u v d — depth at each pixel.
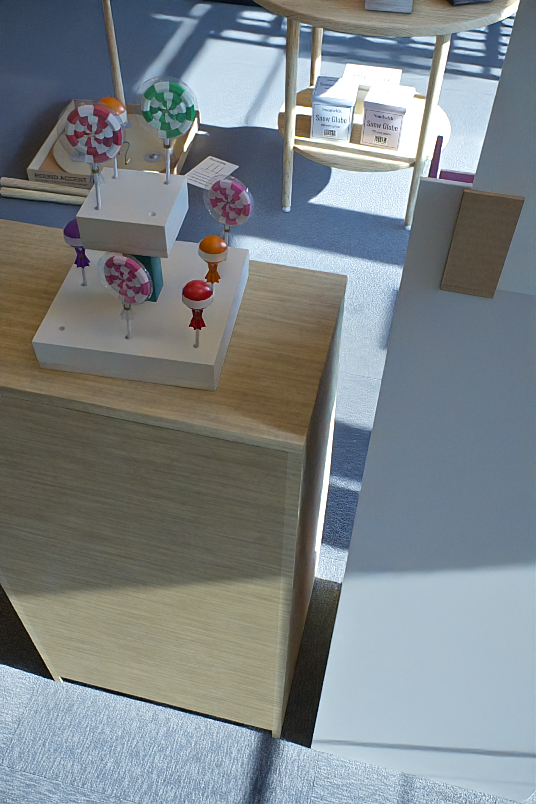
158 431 0.802
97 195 0.724
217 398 0.800
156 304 0.834
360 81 2.561
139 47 3.539
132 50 3.517
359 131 2.557
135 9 3.824
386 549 0.864
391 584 0.922
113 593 1.155
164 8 3.836
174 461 0.838
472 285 0.549
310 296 0.910
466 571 0.858
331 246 2.558
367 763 1.475
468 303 0.571
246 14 3.801
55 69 3.381
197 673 1.333
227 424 0.776
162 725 1.518
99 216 0.726
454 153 2.959
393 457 0.733
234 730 1.513
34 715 1.527
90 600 1.198
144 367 0.794
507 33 3.694
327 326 0.875
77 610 1.244
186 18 3.760
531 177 0.482
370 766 1.472
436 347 0.612
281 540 0.913
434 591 0.910
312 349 0.850
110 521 0.981
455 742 1.275
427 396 0.658
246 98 3.229
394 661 1.088
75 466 0.897
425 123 2.315
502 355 0.602
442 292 0.569
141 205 0.739
